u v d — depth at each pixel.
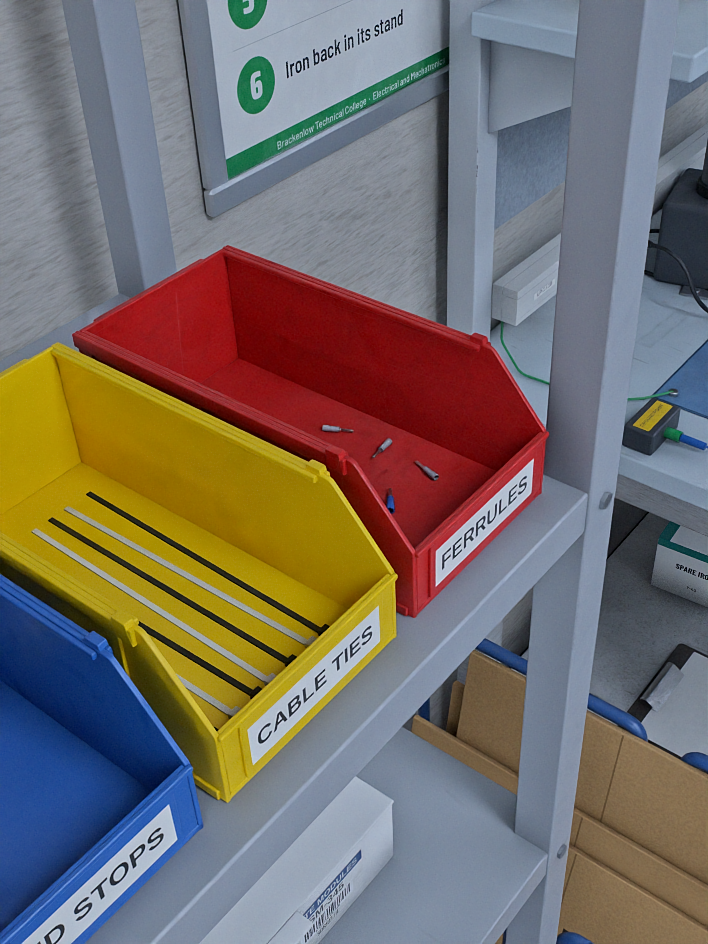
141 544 0.667
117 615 0.499
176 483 0.667
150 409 0.642
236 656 0.597
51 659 0.527
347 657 0.569
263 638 0.606
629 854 1.420
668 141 1.810
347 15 1.090
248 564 0.650
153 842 0.490
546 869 0.946
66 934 0.464
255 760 0.534
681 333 1.521
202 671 0.590
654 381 1.439
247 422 0.617
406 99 1.204
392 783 0.990
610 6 0.524
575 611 0.756
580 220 0.595
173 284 0.735
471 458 0.715
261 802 0.532
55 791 0.536
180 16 0.934
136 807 0.477
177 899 0.496
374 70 1.153
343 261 1.243
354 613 0.558
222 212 1.049
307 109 1.095
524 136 1.355
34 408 0.681
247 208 1.089
